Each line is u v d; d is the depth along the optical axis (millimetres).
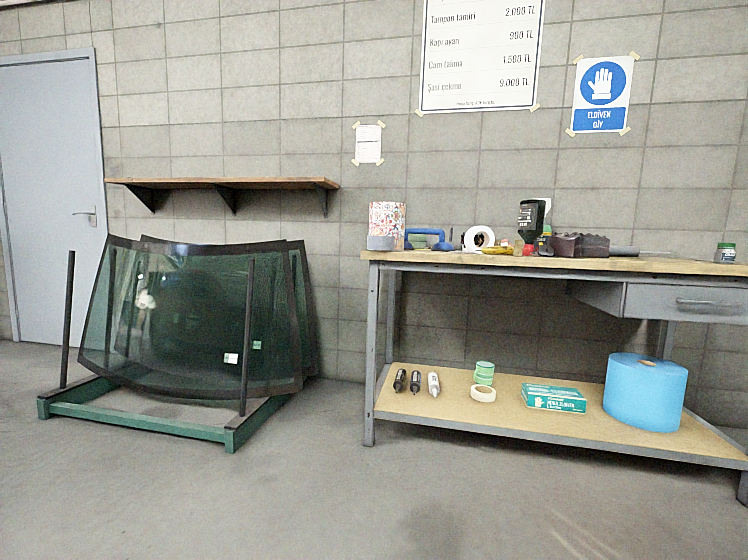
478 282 1878
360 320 2050
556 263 1179
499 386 1691
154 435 1485
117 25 2139
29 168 2430
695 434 1310
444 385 1682
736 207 1590
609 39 1610
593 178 1697
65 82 2275
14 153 2441
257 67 1985
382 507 1127
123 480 1211
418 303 1963
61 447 1383
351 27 1847
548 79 1684
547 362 1855
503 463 1372
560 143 1708
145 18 2093
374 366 1400
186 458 1340
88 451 1364
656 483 1285
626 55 1604
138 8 2094
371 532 1029
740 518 1129
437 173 1850
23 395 1802
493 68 1726
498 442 1516
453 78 1771
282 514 1085
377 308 1377
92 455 1340
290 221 2063
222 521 1052
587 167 1697
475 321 1908
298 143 1991
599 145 1674
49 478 1209
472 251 1376
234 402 1801
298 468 1303
